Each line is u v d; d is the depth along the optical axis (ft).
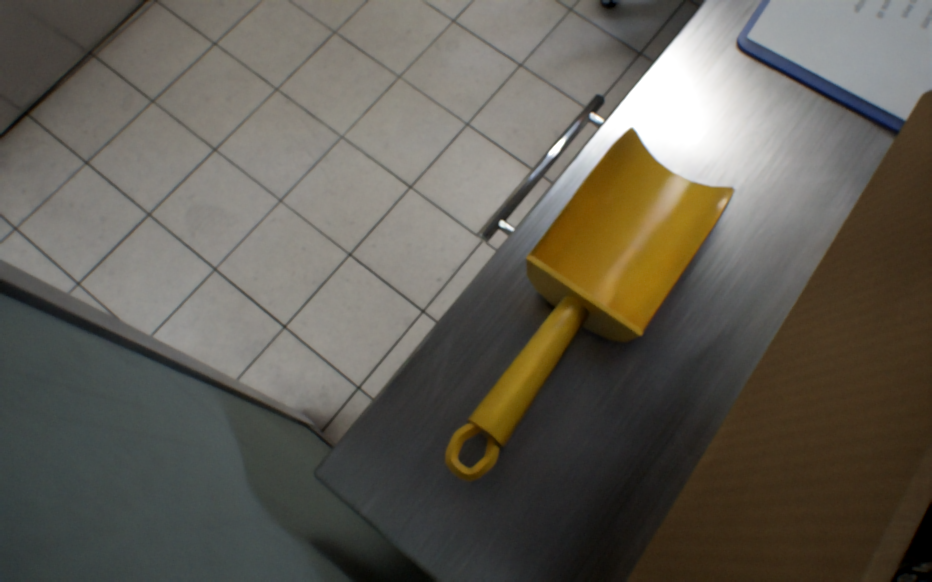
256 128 4.782
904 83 1.507
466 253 4.482
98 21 4.859
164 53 4.981
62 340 1.322
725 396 1.304
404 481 1.256
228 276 4.434
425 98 4.856
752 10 1.588
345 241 4.511
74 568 0.595
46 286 1.546
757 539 0.738
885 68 1.520
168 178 4.659
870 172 1.455
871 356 0.784
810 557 0.656
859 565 0.602
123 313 4.356
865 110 1.491
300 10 5.099
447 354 1.331
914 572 0.941
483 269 1.389
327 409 4.161
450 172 4.670
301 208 4.587
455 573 1.206
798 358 0.911
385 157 4.707
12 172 4.676
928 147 0.998
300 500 1.683
